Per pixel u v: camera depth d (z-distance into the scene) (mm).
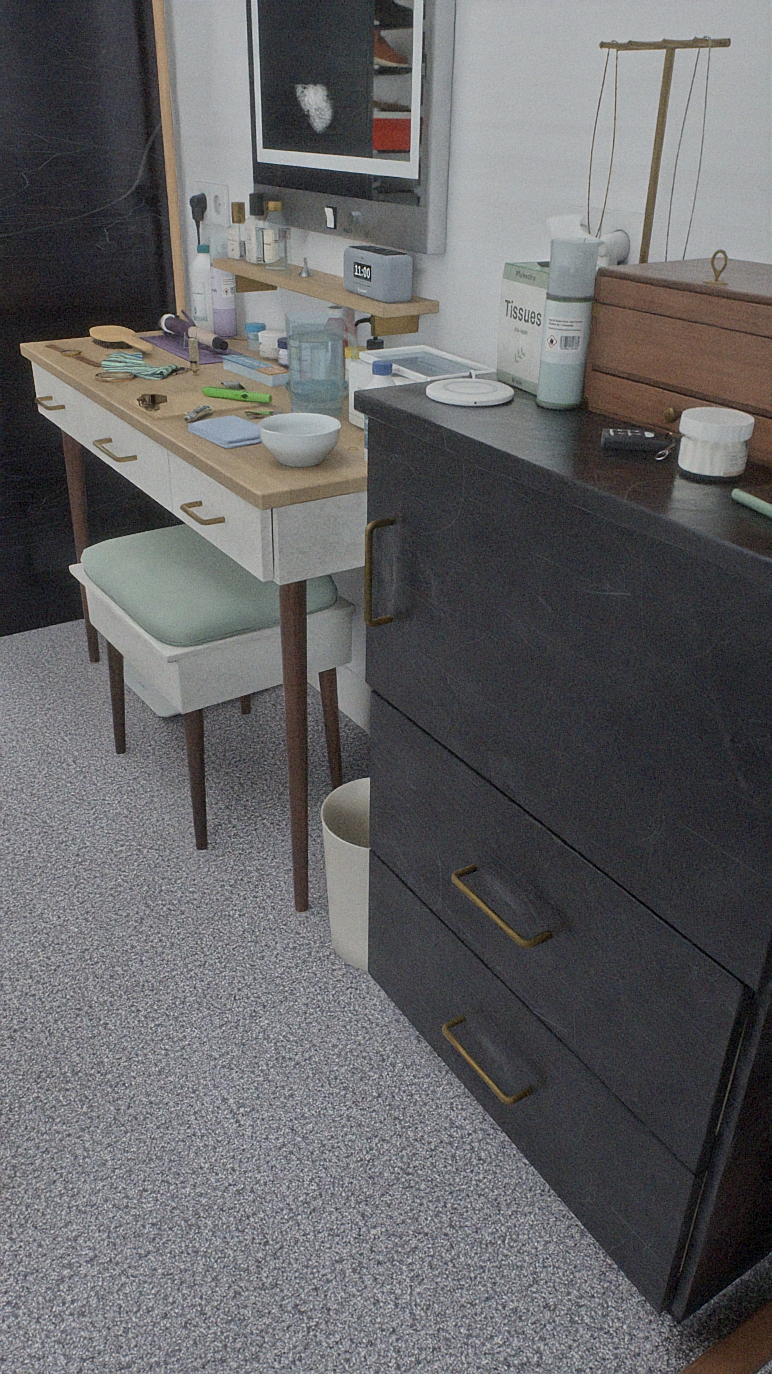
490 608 1030
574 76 1316
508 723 1055
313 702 2358
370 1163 1331
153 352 2080
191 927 1707
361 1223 1260
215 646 1690
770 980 859
